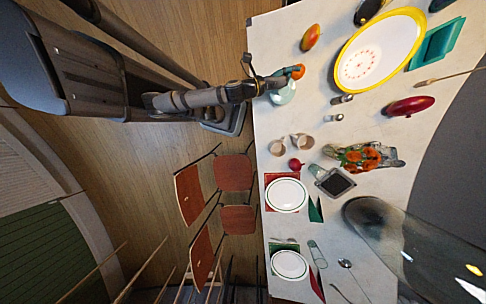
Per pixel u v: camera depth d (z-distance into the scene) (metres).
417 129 0.538
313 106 0.541
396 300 0.800
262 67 0.516
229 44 1.122
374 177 0.611
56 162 1.652
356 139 0.566
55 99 0.326
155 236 1.982
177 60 1.205
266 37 0.487
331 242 0.753
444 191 1.334
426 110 0.518
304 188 0.640
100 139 1.552
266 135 0.601
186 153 1.503
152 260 2.132
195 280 0.853
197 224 1.842
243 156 0.959
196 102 0.361
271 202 0.691
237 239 1.851
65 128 1.543
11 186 1.439
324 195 0.668
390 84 0.500
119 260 2.166
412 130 0.540
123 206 1.849
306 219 0.727
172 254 2.066
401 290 1.724
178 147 1.489
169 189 1.697
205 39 1.132
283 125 0.578
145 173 1.651
